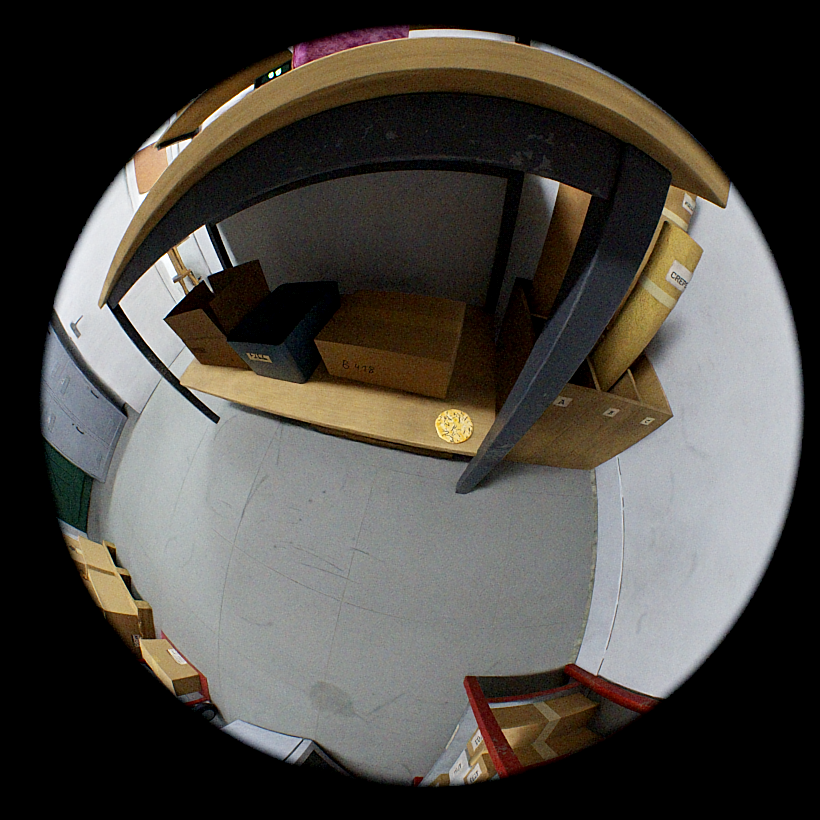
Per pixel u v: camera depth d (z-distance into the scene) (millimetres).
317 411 540
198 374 631
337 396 565
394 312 541
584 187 68
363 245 699
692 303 283
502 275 633
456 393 570
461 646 440
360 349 482
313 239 682
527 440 636
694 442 294
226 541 579
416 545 642
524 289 702
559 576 549
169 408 916
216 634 319
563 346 172
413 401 557
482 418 530
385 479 764
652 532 361
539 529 652
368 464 794
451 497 730
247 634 374
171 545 489
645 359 495
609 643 262
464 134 63
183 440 803
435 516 695
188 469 720
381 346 472
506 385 682
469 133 62
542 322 552
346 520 681
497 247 559
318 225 630
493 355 646
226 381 603
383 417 532
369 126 61
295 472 765
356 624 482
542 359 196
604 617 356
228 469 747
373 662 400
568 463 727
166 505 592
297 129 54
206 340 522
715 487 188
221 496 678
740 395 143
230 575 504
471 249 651
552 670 324
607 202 71
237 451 797
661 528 332
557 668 324
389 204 554
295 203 541
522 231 549
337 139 68
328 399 560
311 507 697
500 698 239
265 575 537
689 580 149
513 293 708
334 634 452
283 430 861
